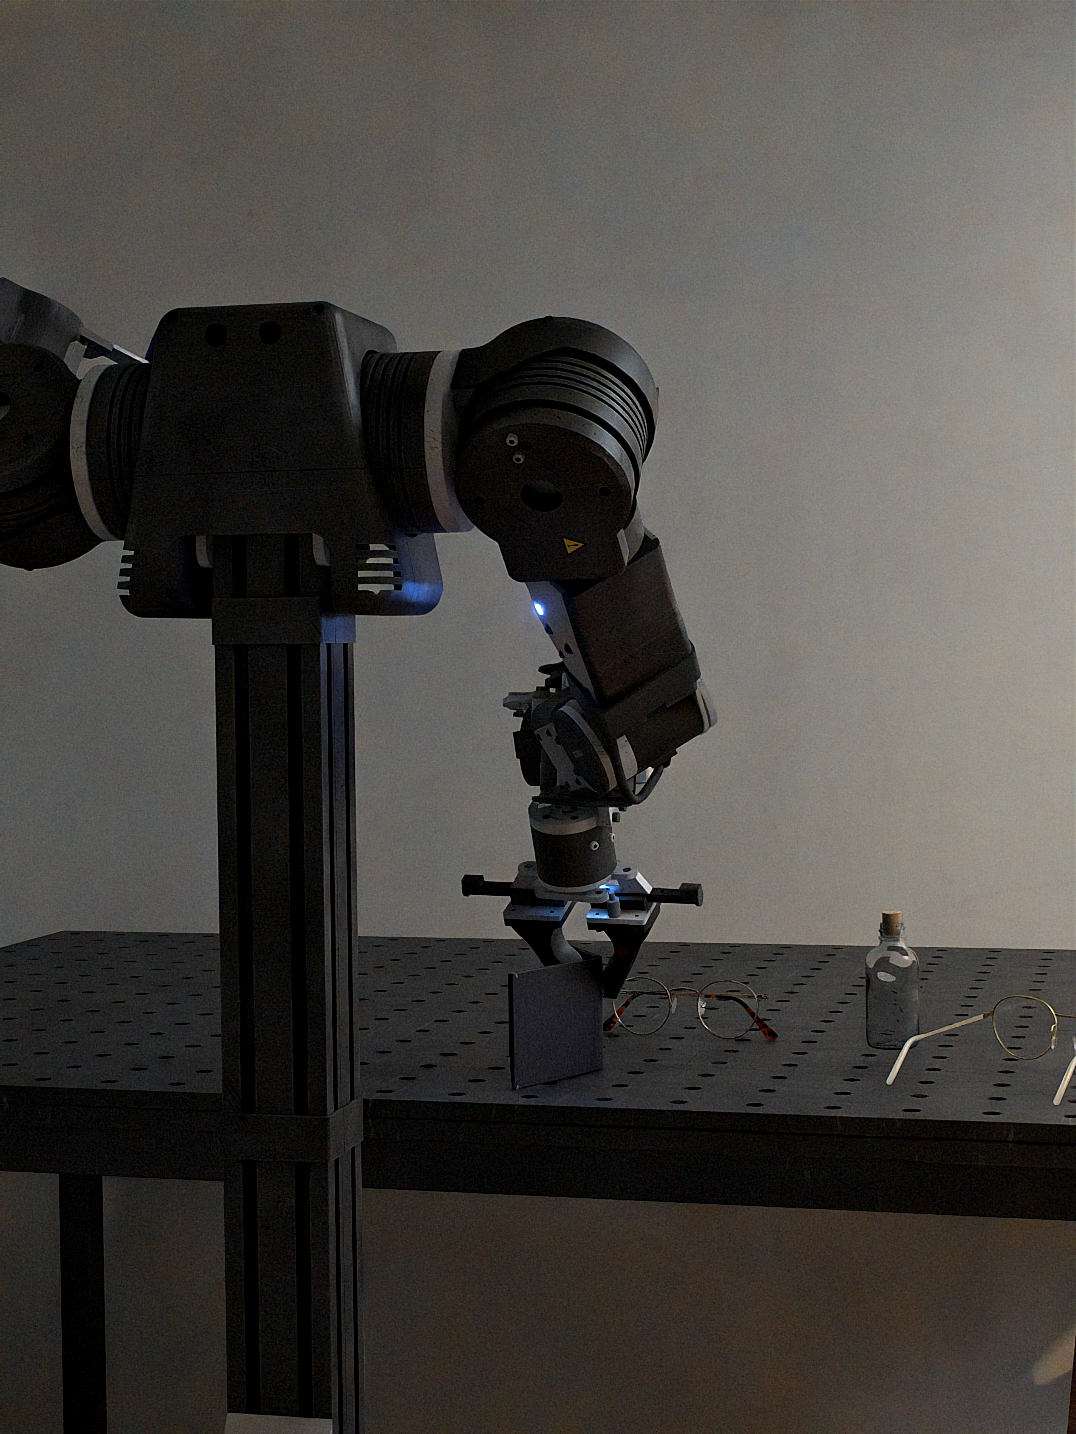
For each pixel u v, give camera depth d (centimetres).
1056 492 242.0
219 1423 267.2
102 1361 261.3
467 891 173.6
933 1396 247.8
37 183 267.8
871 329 245.9
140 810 267.2
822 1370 250.5
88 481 131.2
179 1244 267.7
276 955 131.2
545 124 253.5
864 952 235.9
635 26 250.9
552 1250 257.2
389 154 257.8
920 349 244.8
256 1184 132.9
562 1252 257.0
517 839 256.7
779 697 249.4
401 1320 261.6
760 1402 252.2
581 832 166.0
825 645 248.1
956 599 244.7
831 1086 165.6
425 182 256.9
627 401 127.3
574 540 128.8
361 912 261.2
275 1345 131.9
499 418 124.8
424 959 234.9
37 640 269.5
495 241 255.2
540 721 150.3
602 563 129.7
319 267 260.1
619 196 251.8
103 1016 201.3
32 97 267.6
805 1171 157.1
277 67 260.5
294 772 131.6
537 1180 161.7
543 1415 258.0
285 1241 131.6
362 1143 164.8
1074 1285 244.0
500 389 126.4
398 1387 261.9
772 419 248.7
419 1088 166.8
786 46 247.1
